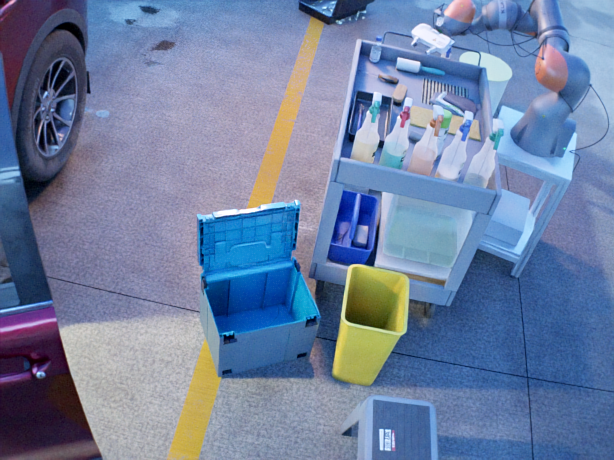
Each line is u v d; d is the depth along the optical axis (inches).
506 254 119.22
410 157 96.37
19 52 96.87
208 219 91.68
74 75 121.93
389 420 82.78
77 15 115.58
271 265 100.96
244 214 93.88
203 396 95.18
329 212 95.95
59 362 51.43
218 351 93.14
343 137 92.91
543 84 100.06
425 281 107.63
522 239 121.98
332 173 90.75
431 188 89.95
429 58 114.78
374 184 90.99
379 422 82.37
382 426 82.01
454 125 104.01
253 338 93.80
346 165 89.40
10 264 45.67
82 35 121.40
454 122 104.65
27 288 47.47
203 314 100.54
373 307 101.68
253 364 99.13
